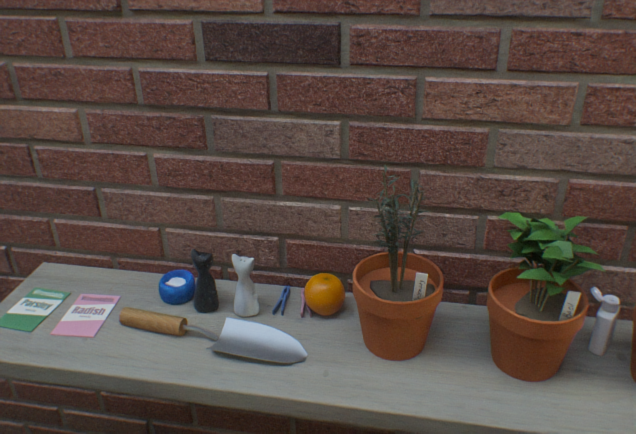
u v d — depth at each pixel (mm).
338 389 874
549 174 914
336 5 849
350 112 920
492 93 865
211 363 926
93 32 938
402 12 836
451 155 922
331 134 945
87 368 923
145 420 1381
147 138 1013
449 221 980
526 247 836
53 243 1169
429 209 982
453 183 945
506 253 994
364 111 915
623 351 931
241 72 926
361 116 927
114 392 1354
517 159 907
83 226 1128
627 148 868
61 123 1029
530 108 865
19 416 1457
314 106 927
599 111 851
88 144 1047
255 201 1034
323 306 988
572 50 820
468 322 999
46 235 1158
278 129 958
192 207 1061
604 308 896
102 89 984
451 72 868
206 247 1098
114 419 1392
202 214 1065
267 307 1044
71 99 1004
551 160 898
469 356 928
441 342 957
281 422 1289
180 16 905
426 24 843
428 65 865
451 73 869
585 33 807
